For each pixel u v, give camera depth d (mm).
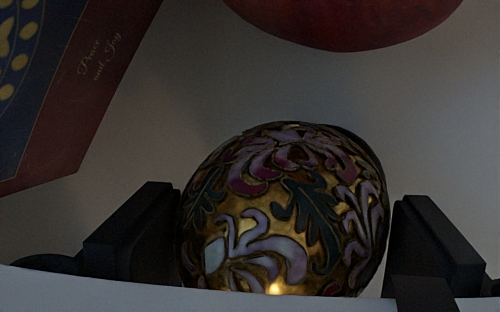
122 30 150
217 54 154
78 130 166
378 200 96
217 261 81
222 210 84
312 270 81
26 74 124
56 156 165
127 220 82
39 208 198
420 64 130
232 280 80
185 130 163
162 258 94
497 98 123
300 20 86
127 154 174
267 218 81
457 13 123
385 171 140
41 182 167
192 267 85
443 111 130
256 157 90
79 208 188
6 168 143
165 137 166
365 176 95
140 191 99
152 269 87
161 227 93
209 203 86
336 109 142
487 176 128
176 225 98
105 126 176
